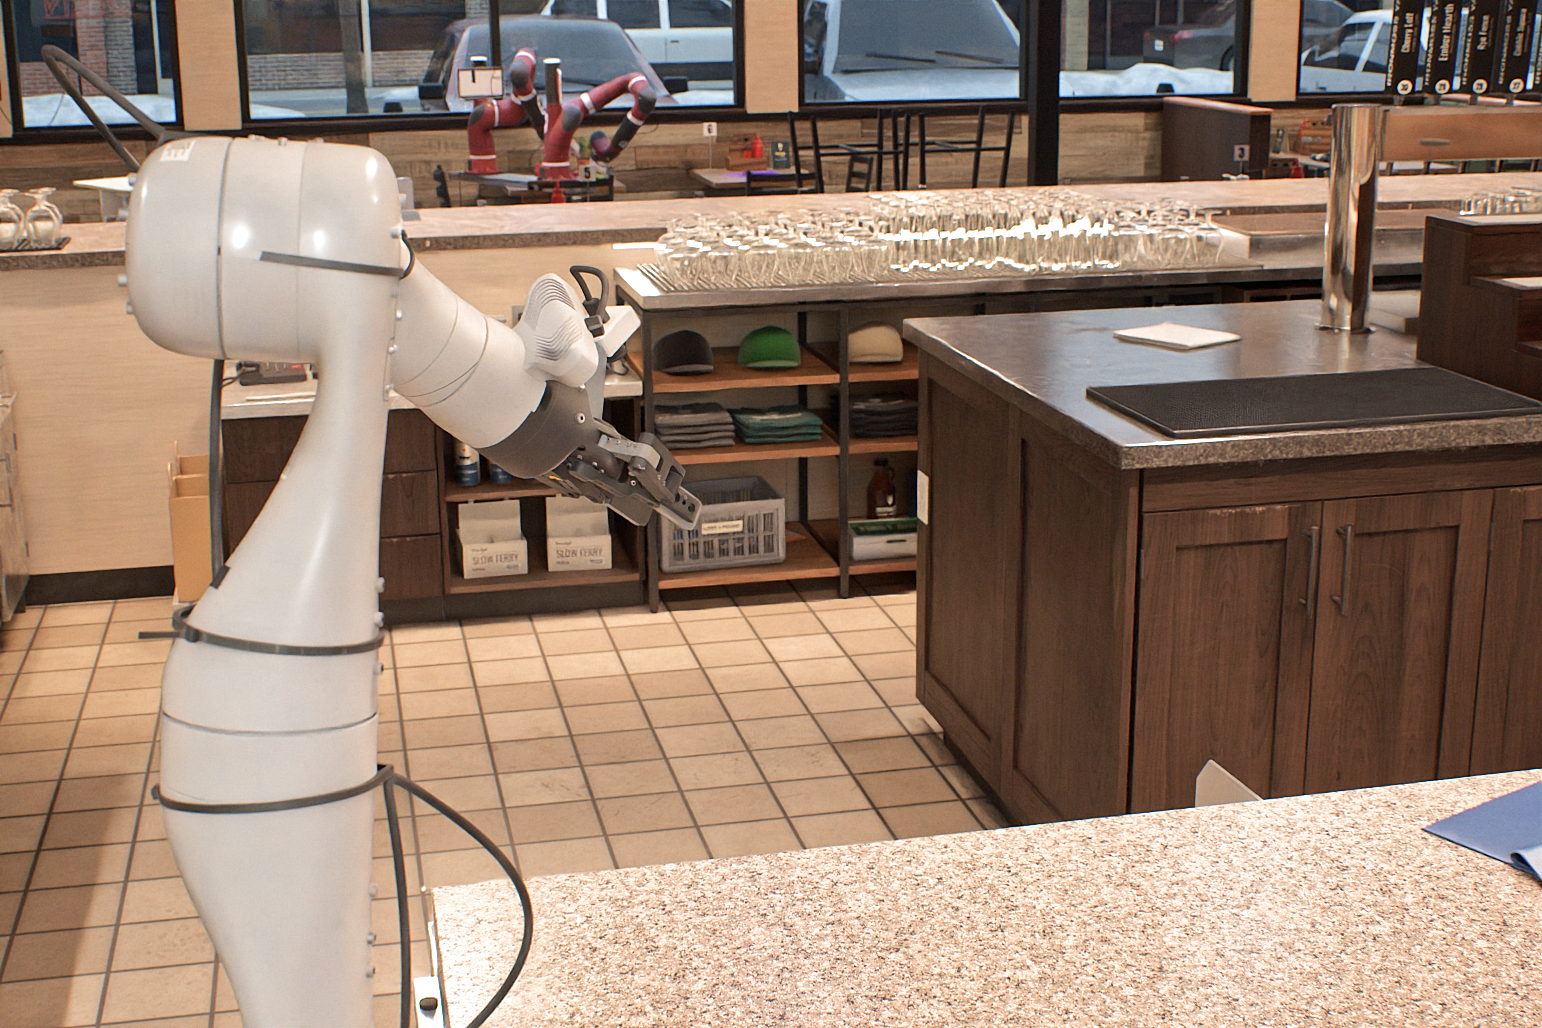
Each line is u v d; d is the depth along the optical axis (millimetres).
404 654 5520
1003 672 4188
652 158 11228
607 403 6197
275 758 813
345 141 10846
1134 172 11868
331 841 832
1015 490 4035
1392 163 4484
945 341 4358
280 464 5505
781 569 5922
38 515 5919
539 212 6484
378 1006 3624
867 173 10863
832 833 4340
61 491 5916
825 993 1500
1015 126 11635
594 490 1335
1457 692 3702
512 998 1498
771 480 6389
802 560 6010
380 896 4062
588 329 1217
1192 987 1500
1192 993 1491
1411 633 3657
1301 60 11958
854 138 11453
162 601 6014
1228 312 4689
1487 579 3654
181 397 5923
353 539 820
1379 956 1541
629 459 1264
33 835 4362
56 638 5683
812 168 11443
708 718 5020
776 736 4896
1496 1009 1457
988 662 4316
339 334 799
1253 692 3615
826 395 6356
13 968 3767
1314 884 1666
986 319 4627
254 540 825
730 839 4316
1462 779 1876
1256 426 3462
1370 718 3684
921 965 1541
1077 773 3820
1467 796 1837
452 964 1550
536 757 4782
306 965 832
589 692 5212
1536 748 3784
